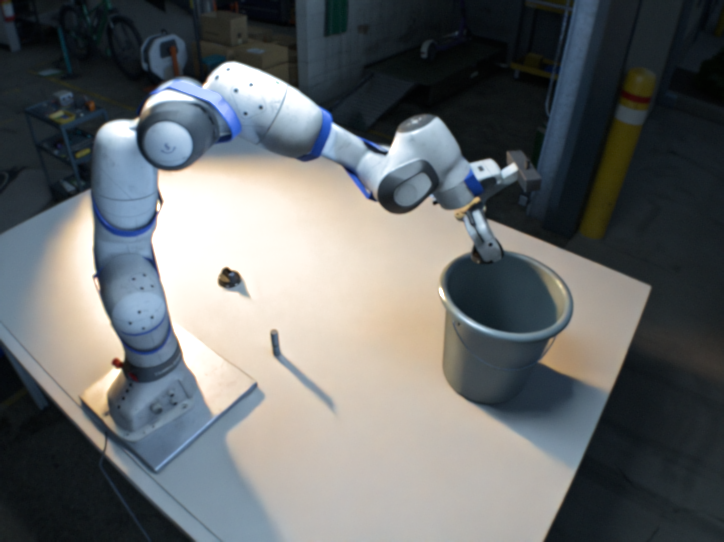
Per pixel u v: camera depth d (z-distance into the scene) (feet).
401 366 4.117
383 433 3.631
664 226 10.700
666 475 6.130
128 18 15.253
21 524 5.334
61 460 6.036
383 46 16.518
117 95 15.636
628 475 6.148
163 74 15.414
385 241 5.414
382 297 4.742
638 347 7.892
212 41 14.832
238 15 14.551
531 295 3.895
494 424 3.709
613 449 6.451
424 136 2.833
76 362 3.999
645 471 6.186
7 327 4.252
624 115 8.509
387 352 4.227
